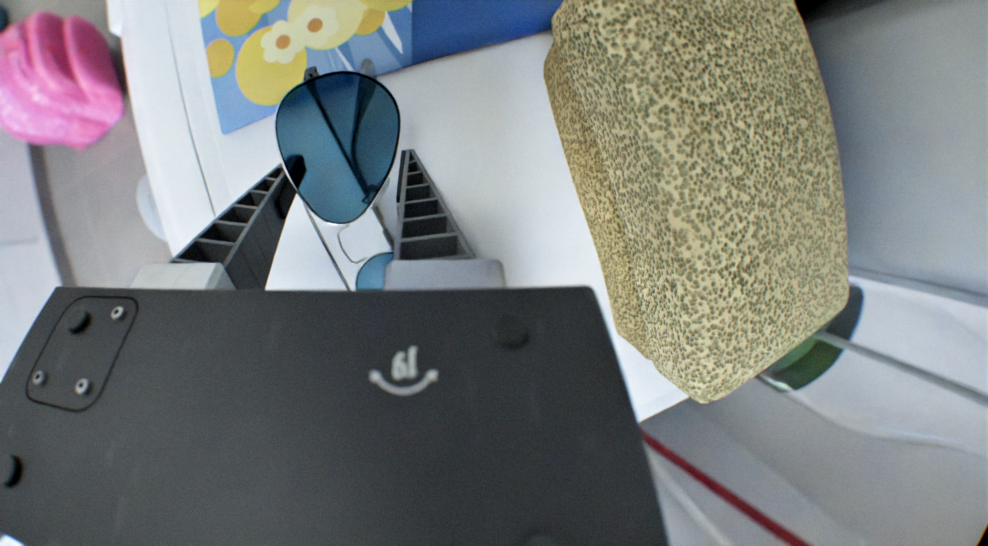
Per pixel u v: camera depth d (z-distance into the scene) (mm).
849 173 99
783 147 86
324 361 56
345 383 54
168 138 149
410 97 154
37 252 815
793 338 96
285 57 144
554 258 168
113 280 968
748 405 671
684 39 81
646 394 182
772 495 542
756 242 89
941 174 59
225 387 52
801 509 471
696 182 86
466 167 159
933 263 68
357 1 142
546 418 51
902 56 60
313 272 162
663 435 878
